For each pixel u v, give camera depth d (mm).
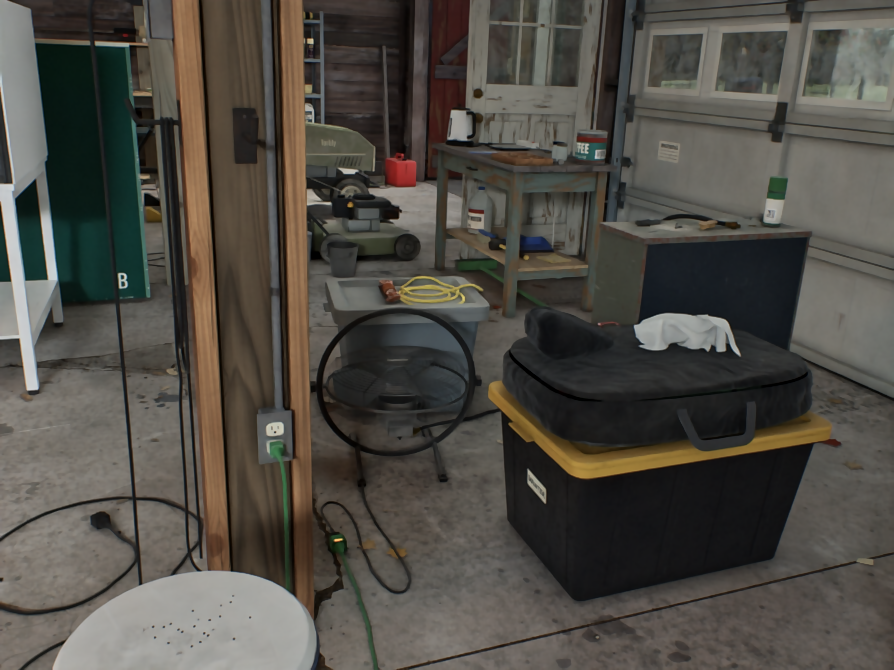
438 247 5174
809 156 3718
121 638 1018
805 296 3808
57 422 2869
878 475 2721
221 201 1514
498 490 2526
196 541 2184
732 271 2518
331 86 9030
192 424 1681
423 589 2034
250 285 1583
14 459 2598
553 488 2012
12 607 1909
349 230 5446
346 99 9134
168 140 1458
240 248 1554
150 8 1429
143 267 4303
